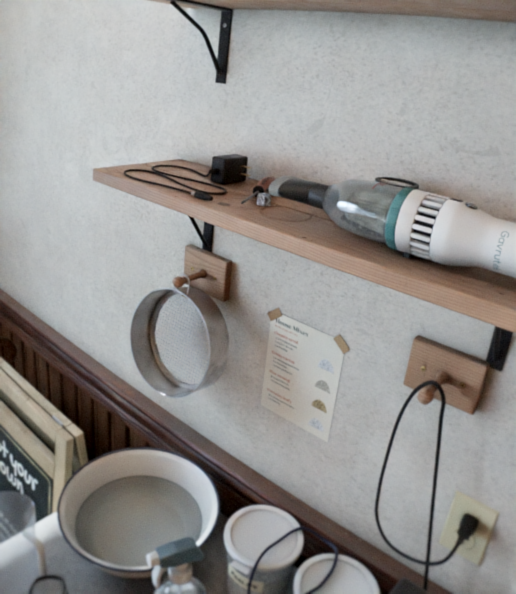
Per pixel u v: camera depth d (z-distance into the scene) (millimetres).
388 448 741
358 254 578
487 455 704
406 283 533
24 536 771
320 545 886
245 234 662
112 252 1195
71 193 1270
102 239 1213
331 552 872
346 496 874
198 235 966
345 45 752
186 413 1117
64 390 1437
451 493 747
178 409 1132
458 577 757
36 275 1457
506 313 473
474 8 543
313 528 889
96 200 1205
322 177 812
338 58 763
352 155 773
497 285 526
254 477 992
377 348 794
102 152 1162
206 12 909
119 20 1061
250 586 760
